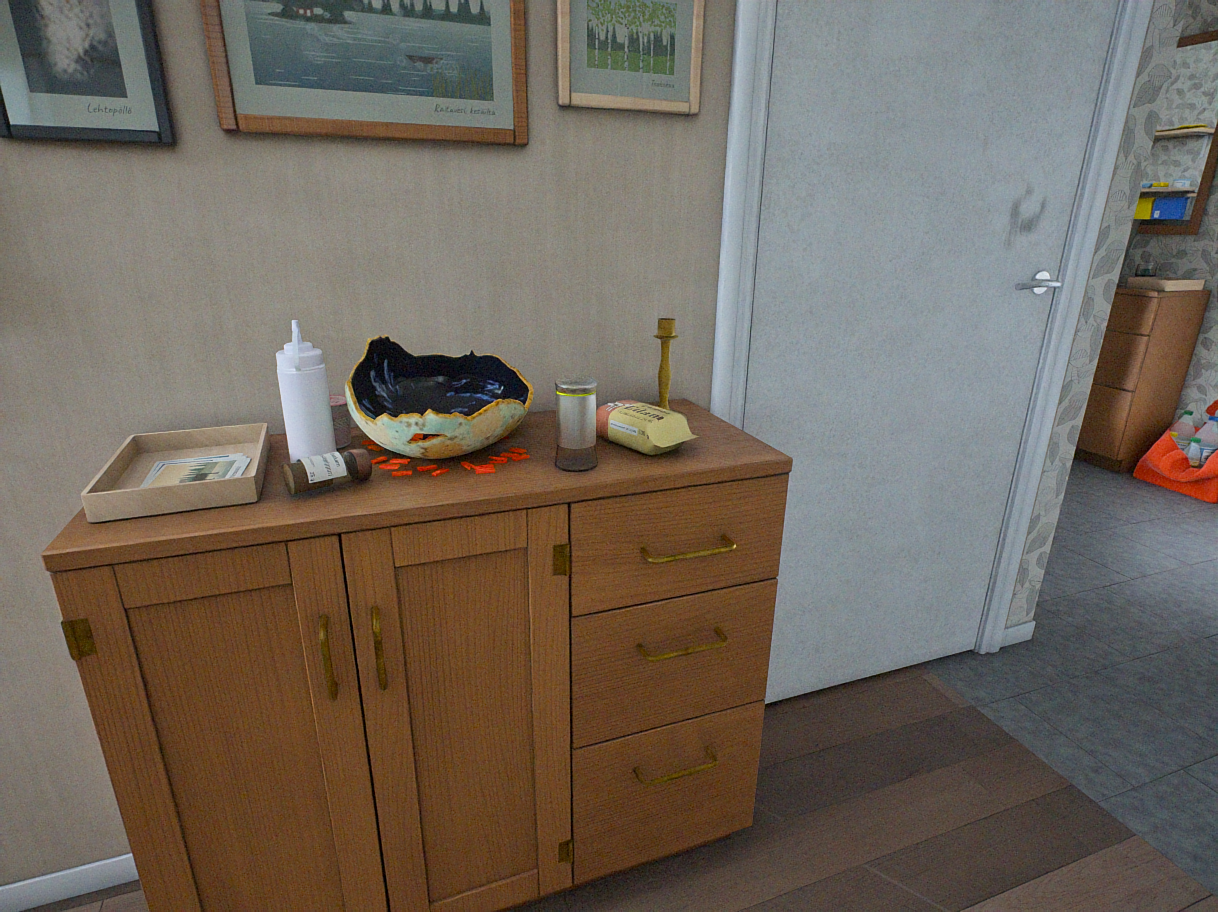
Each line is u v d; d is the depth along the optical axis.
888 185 1.304
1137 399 3.091
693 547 0.971
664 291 1.208
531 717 0.973
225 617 0.775
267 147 0.935
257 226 0.960
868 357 1.418
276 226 0.968
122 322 0.939
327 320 1.030
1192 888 1.212
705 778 1.132
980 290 1.468
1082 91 1.396
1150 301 2.957
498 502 0.838
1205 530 2.633
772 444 1.401
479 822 1.000
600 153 1.094
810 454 1.445
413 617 0.858
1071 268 1.521
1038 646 1.898
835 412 1.433
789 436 1.410
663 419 0.969
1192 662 1.838
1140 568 2.335
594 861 1.102
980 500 1.681
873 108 1.242
